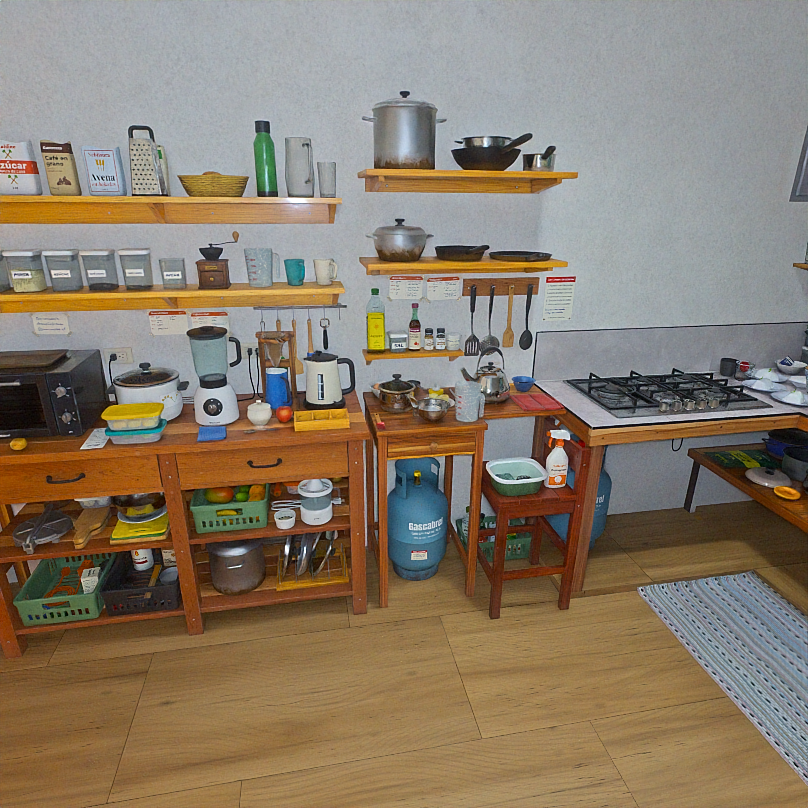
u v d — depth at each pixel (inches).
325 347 94.96
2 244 82.81
